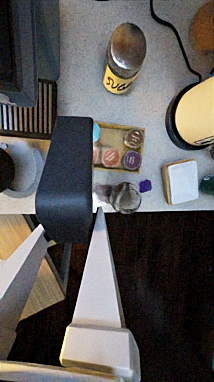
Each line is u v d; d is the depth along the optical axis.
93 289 0.086
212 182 0.435
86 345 0.065
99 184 0.440
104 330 0.067
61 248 1.410
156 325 1.719
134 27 0.295
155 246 1.556
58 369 0.067
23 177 0.407
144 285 1.614
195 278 1.697
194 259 1.655
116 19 0.381
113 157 0.385
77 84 0.390
